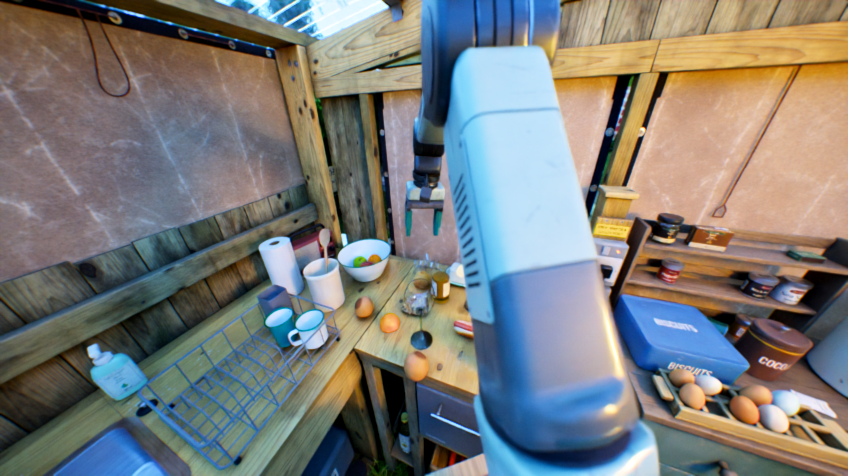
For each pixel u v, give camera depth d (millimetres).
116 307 641
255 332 799
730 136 655
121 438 568
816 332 762
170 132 745
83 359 620
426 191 478
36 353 529
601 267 743
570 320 124
